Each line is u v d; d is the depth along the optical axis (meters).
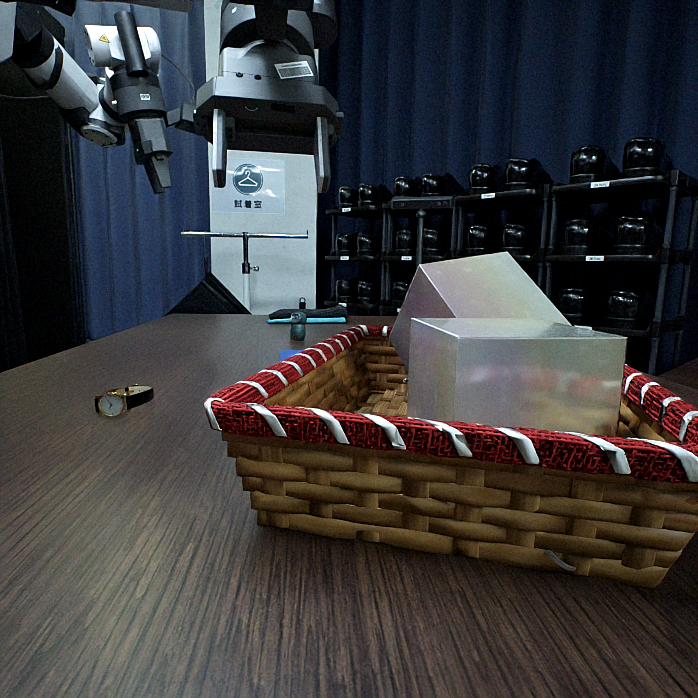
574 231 1.339
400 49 2.100
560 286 1.685
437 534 0.248
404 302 0.477
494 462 0.220
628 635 0.200
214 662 0.182
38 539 0.260
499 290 0.443
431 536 0.249
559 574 0.239
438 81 1.997
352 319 1.355
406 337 0.486
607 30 1.564
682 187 1.300
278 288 2.184
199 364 0.714
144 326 1.123
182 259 2.727
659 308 1.257
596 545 0.228
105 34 0.899
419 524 0.249
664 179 1.187
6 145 2.613
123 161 2.680
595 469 0.211
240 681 0.174
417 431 0.224
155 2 0.502
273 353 0.813
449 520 0.243
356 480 0.248
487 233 1.558
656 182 1.189
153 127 0.942
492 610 0.213
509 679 0.178
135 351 0.808
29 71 0.983
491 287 0.443
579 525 0.227
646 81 1.490
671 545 0.219
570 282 1.626
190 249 2.709
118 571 0.235
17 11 0.862
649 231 1.244
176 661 0.183
